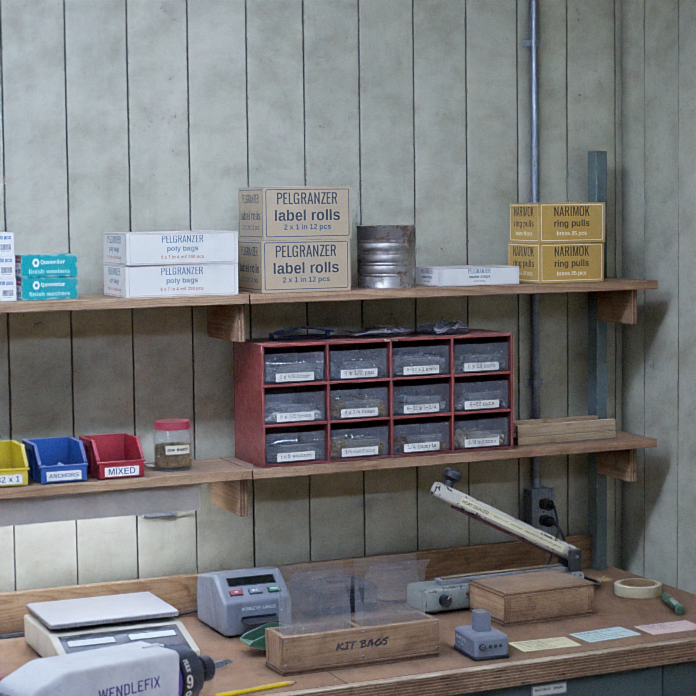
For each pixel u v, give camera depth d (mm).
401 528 4087
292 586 3852
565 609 3742
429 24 4029
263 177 3888
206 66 3817
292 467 3701
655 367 4175
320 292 3699
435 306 4085
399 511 4082
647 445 4061
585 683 3511
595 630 3634
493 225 4132
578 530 4286
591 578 4105
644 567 4255
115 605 3543
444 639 3582
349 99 3961
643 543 4254
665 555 4170
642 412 4233
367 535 4053
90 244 3739
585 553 4237
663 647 3528
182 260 3586
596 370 4189
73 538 3767
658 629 3634
